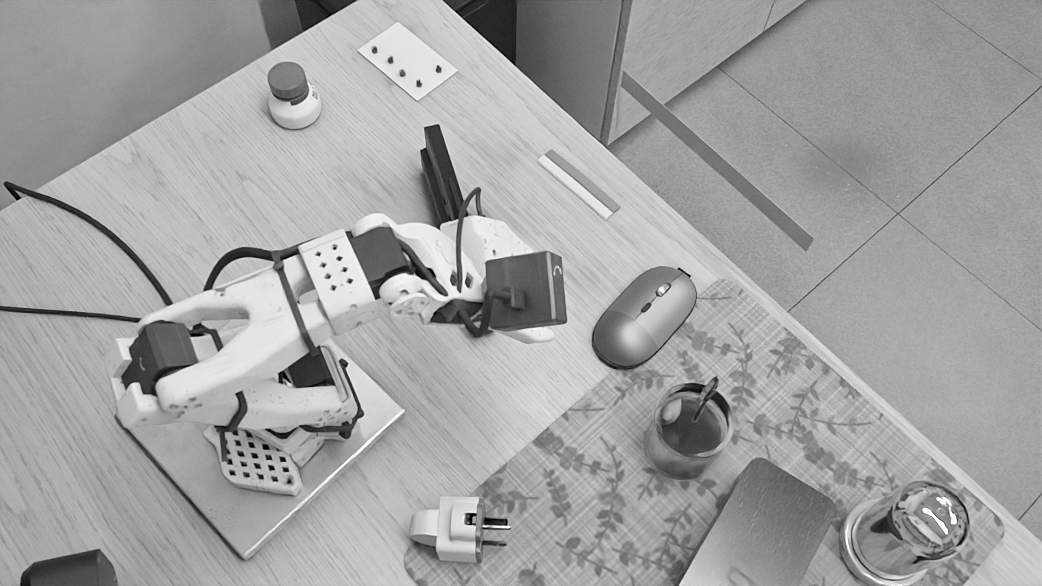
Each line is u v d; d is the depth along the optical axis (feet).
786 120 6.087
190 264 2.646
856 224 5.727
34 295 2.587
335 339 2.551
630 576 2.273
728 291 2.647
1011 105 6.197
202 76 5.388
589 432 2.441
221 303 1.724
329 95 2.941
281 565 2.268
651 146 5.959
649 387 2.504
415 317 2.589
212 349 1.856
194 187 2.767
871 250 5.644
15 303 2.574
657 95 5.596
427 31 3.076
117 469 2.367
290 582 2.250
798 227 4.561
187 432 2.372
